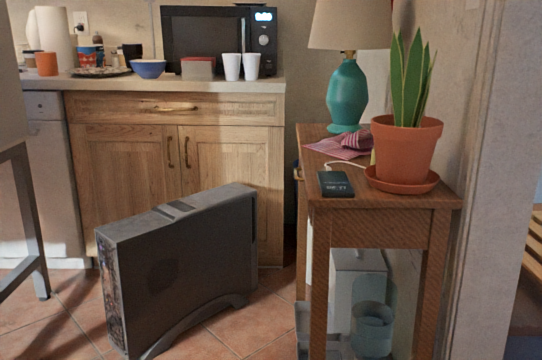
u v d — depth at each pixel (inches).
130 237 56.87
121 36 91.64
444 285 42.36
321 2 54.28
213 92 72.45
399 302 59.99
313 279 40.59
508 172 36.70
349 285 62.51
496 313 41.00
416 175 38.44
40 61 73.12
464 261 39.39
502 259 39.25
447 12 43.78
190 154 75.79
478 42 35.40
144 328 61.74
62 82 70.49
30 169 75.79
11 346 65.27
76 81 70.44
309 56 92.86
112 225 60.20
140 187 77.74
